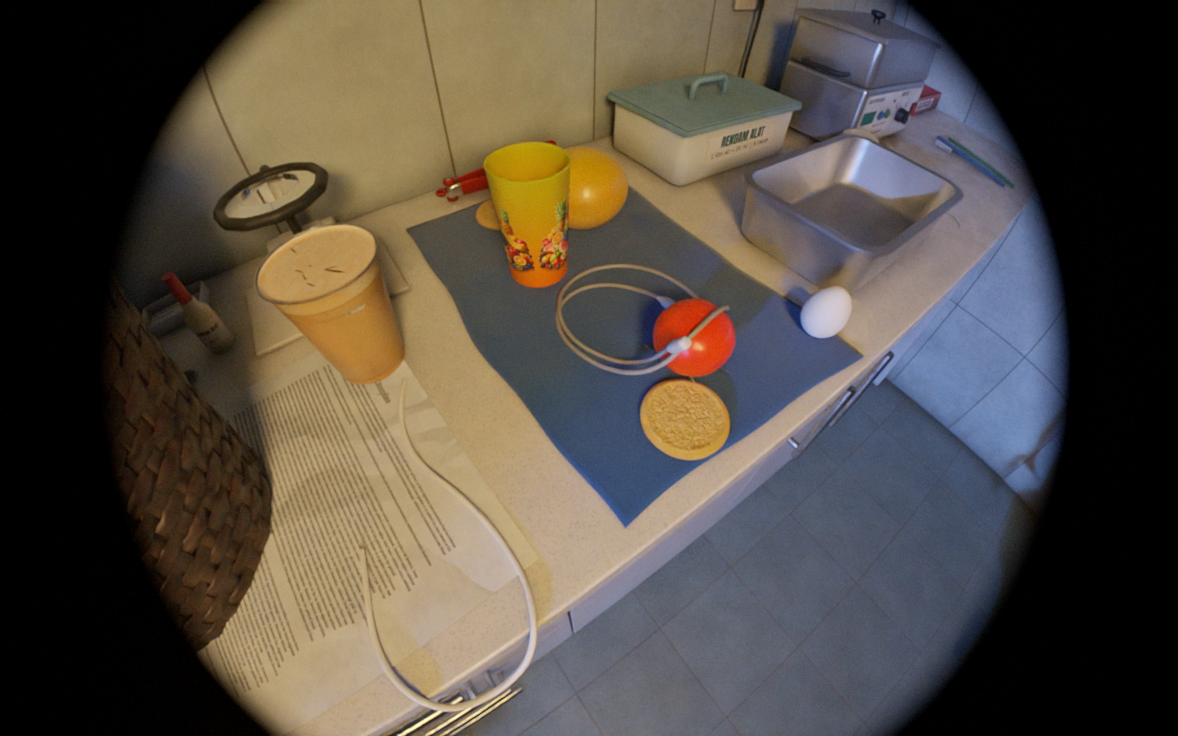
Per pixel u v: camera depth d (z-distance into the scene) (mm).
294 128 440
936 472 1242
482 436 347
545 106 609
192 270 463
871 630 972
